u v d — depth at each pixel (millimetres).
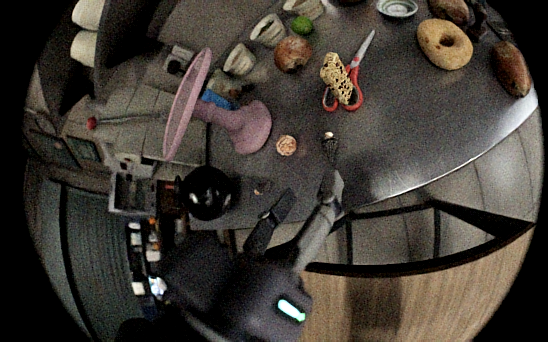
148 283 936
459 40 76
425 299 84
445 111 130
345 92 206
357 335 119
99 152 728
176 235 1356
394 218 763
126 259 967
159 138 417
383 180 186
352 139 227
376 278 143
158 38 335
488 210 299
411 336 62
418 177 153
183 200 304
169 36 350
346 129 236
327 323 158
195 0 268
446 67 114
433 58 124
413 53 161
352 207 208
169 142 241
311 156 271
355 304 146
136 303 740
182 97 246
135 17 184
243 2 327
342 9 266
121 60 227
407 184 162
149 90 416
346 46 252
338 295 168
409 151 166
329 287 181
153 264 966
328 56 165
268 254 316
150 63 410
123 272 853
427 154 148
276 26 349
